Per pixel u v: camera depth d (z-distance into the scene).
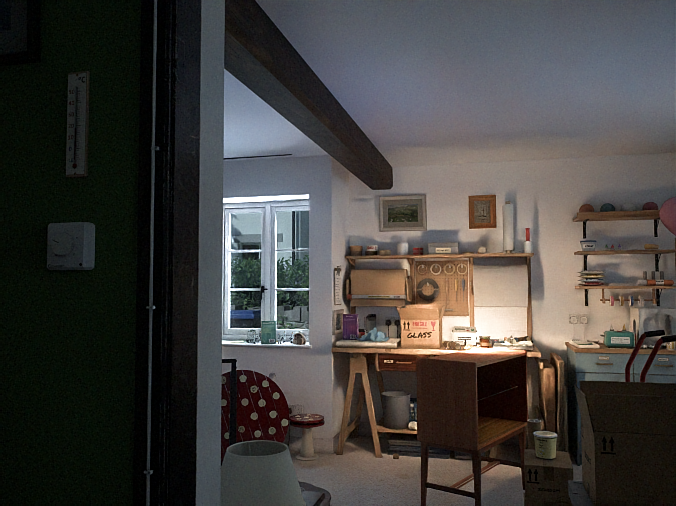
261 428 4.579
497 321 5.293
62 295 1.110
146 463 1.029
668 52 2.872
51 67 1.144
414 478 4.282
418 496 3.914
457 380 3.524
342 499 3.862
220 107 1.255
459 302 5.350
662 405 2.485
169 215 1.058
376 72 3.130
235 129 4.252
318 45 2.779
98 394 1.080
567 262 5.176
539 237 5.244
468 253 5.239
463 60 2.967
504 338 4.971
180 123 1.091
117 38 1.111
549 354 5.171
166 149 1.057
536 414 4.996
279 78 2.638
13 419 1.122
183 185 1.098
